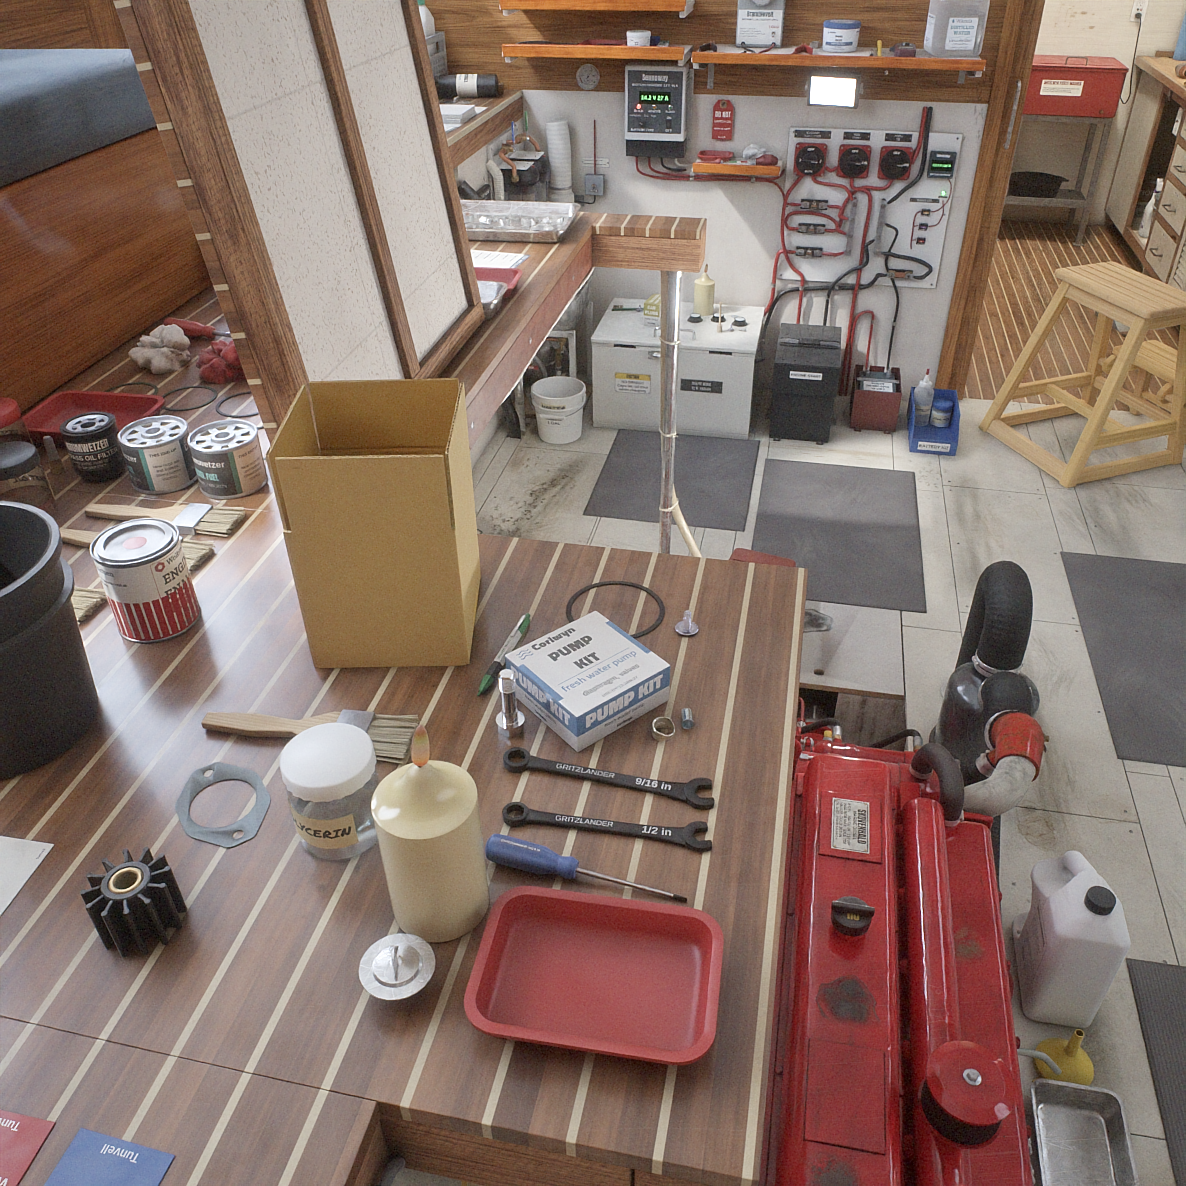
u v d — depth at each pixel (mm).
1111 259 5369
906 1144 1324
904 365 3918
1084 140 5636
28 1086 672
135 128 1664
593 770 895
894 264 3695
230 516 1244
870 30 3290
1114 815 2254
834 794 1715
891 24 3268
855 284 3779
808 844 1645
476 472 3558
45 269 1523
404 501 908
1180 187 4590
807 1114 1276
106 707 979
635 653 967
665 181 3707
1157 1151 1660
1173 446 3513
